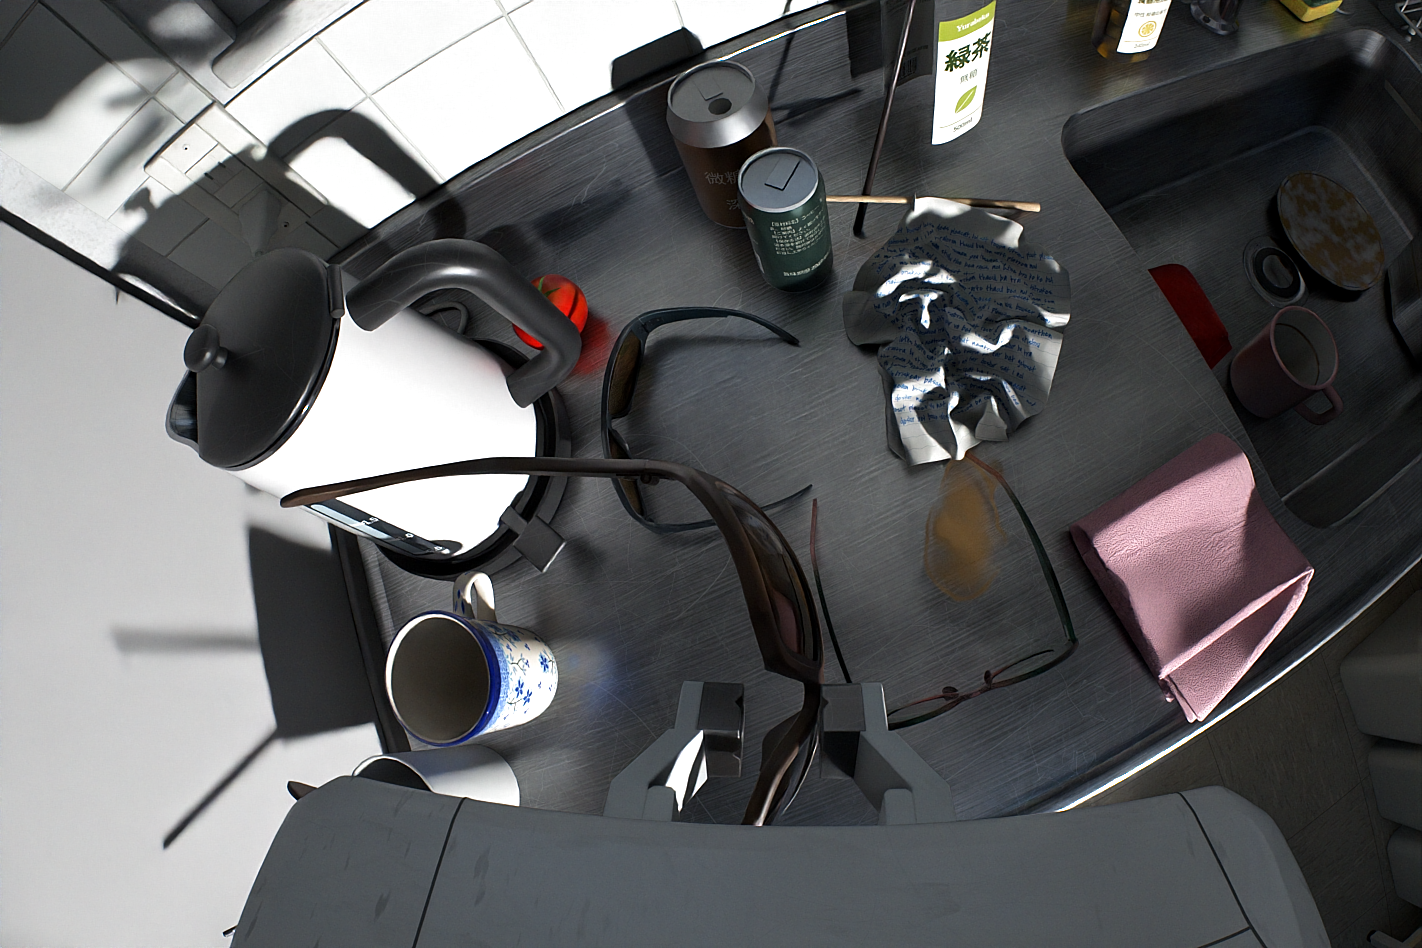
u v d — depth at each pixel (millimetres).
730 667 424
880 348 446
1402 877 720
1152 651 339
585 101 451
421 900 95
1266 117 550
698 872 102
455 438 379
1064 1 473
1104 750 356
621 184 528
